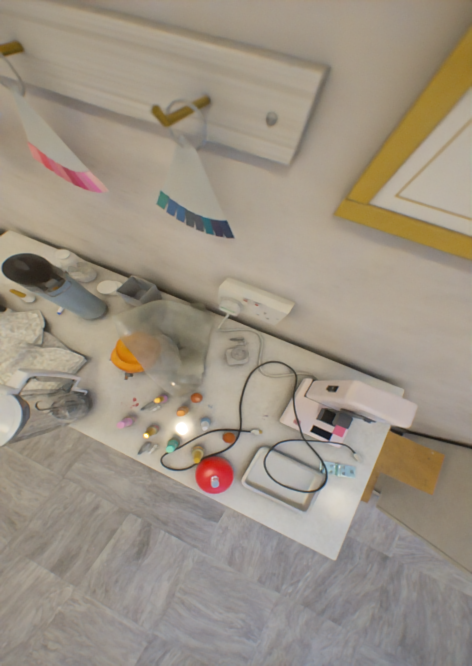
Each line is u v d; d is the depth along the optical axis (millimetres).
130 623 1016
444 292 265
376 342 449
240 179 238
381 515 1190
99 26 157
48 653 976
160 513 1163
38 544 1103
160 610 1035
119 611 1029
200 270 474
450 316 297
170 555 1105
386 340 425
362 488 506
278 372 593
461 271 231
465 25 110
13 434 312
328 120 164
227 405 560
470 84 112
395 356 471
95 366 583
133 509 1165
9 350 576
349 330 449
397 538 1158
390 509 1049
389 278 280
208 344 614
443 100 120
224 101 168
